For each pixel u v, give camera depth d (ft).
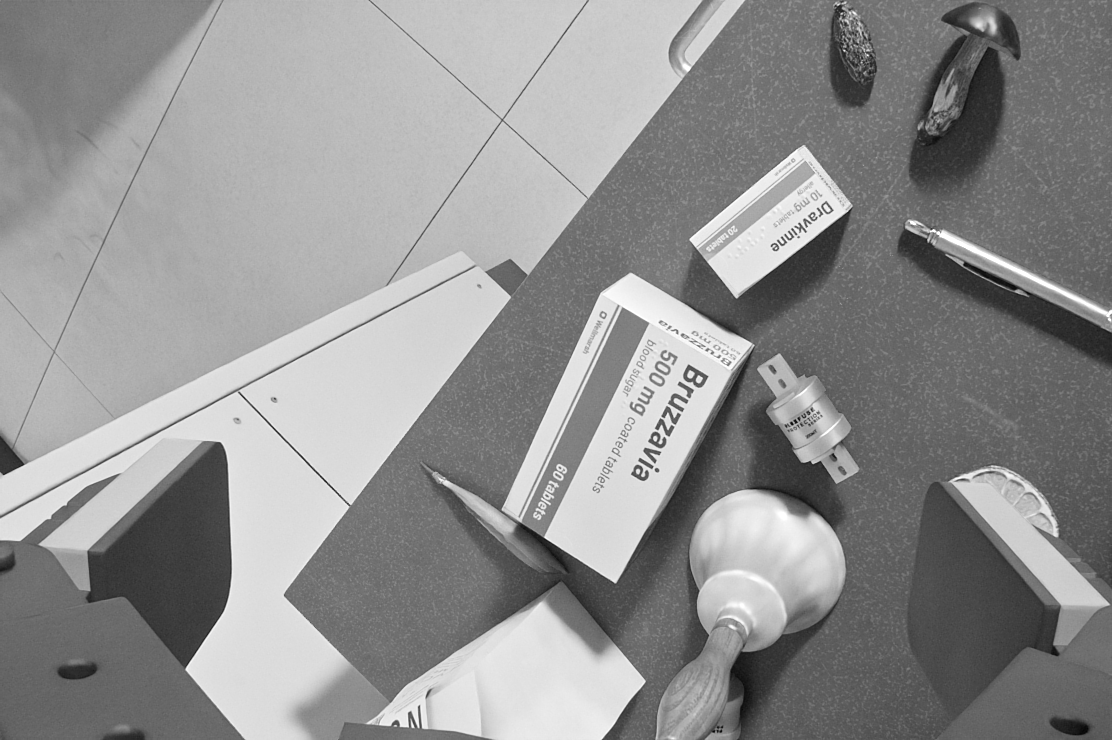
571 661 1.986
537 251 5.273
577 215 1.813
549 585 2.066
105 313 6.623
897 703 1.843
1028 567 0.338
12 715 0.194
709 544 1.831
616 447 1.757
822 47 1.568
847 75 1.566
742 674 1.954
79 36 6.049
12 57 6.324
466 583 2.147
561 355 1.904
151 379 6.623
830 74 1.575
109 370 6.762
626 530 1.798
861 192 1.611
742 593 1.685
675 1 4.630
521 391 1.960
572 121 4.996
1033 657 0.238
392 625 2.265
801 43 1.578
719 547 1.793
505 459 2.018
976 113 1.507
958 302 1.600
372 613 2.277
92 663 0.217
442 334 4.500
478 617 2.162
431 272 4.771
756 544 1.752
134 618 0.237
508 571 2.095
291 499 3.397
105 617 0.236
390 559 2.209
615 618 2.028
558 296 1.872
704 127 1.679
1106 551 1.614
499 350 1.952
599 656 2.027
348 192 5.609
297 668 2.974
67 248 6.598
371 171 5.514
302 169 5.683
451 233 5.435
